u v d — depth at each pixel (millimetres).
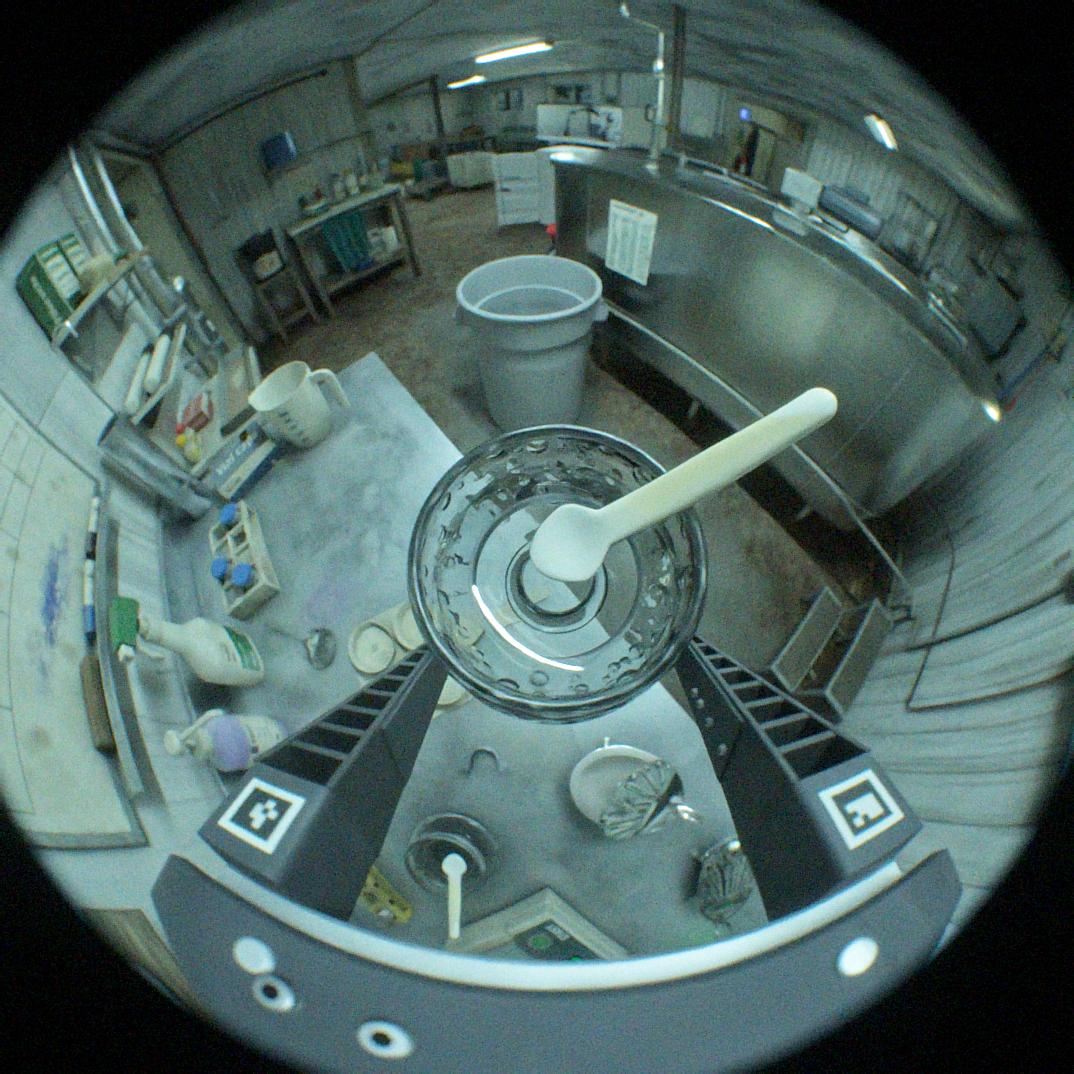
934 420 508
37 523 146
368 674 438
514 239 2836
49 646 119
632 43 994
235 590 495
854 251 627
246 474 560
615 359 1940
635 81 2431
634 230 979
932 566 819
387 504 553
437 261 2703
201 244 1377
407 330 2197
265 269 1740
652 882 293
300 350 2260
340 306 2499
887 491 775
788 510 1475
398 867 316
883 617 859
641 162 906
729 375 1102
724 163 2872
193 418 686
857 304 546
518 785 373
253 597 459
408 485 566
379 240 2300
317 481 584
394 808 65
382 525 538
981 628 391
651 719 399
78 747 98
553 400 1473
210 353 947
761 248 679
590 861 318
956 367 376
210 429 721
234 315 1764
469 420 1783
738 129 2294
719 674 79
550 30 862
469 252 2743
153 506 479
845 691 780
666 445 1659
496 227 3041
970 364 393
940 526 883
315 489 577
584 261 1283
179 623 405
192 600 473
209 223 1296
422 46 966
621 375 1878
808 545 1391
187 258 1125
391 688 88
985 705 244
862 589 1265
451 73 2323
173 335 586
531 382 1358
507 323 1086
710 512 1495
